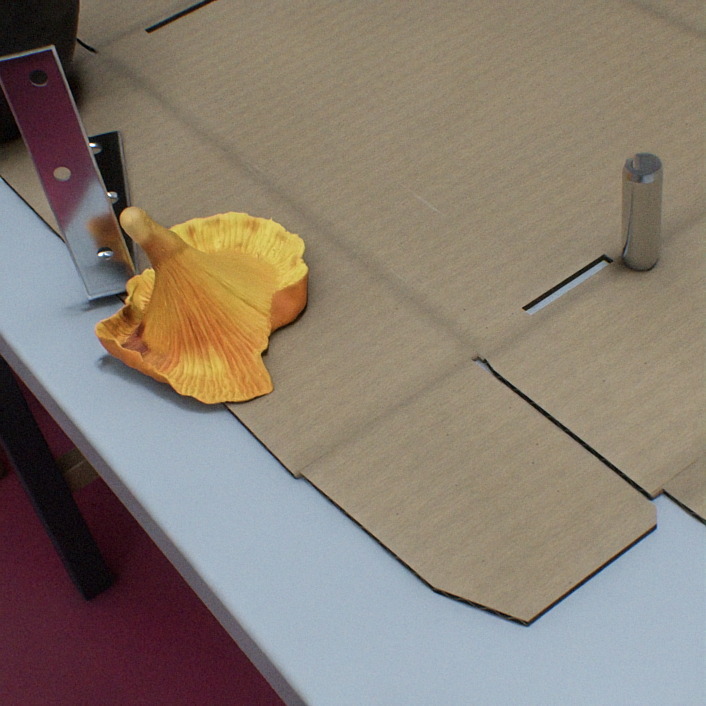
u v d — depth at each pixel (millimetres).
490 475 375
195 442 405
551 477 372
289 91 528
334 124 507
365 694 335
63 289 466
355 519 372
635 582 347
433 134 494
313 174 487
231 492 389
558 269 432
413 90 516
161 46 566
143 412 418
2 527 1444
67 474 1244
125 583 1365
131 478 399
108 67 561
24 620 1351
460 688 333
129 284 441
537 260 436
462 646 341
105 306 457
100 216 428
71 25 510
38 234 491
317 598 358
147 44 569
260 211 476
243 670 1271
